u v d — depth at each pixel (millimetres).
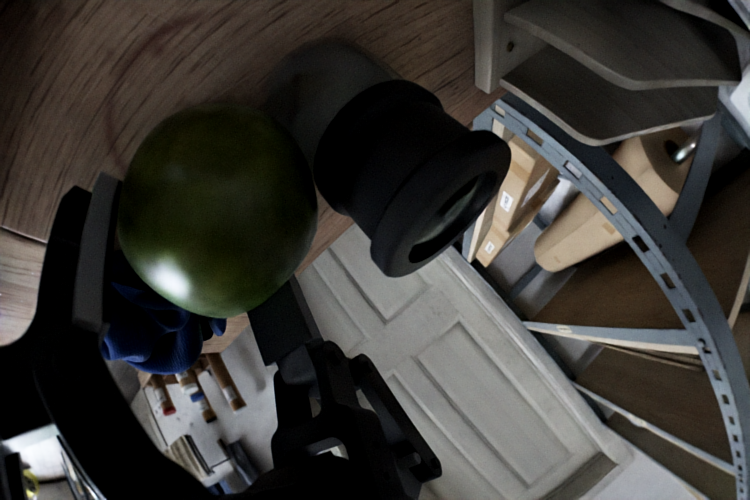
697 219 259
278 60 65
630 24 63
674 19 53
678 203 152
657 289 292
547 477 860
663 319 230
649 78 57
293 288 85
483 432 1040
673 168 232
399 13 74
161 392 962
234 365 1294
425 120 54
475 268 1055
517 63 122
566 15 74
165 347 87
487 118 274
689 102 82
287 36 60
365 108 55
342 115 57
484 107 164
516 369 1069
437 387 1156
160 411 1354
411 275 1317
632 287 387
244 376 1262
